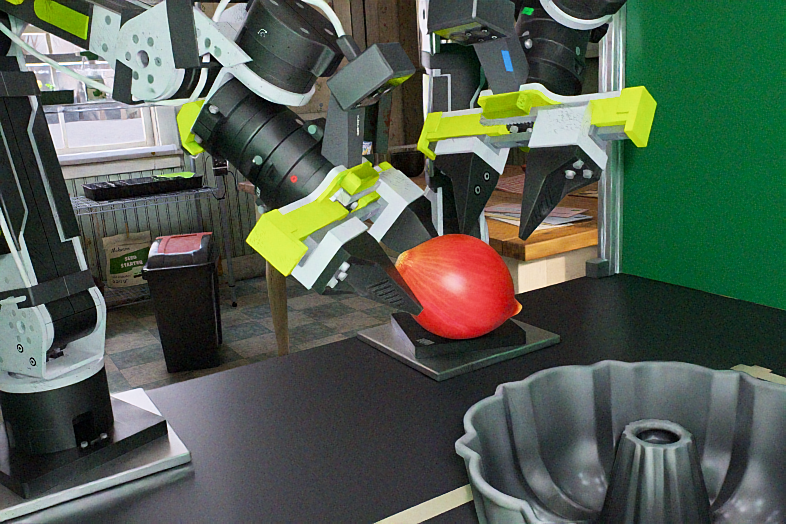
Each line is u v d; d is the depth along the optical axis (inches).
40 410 25.28
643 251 46.04
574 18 19.44
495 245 58.49
